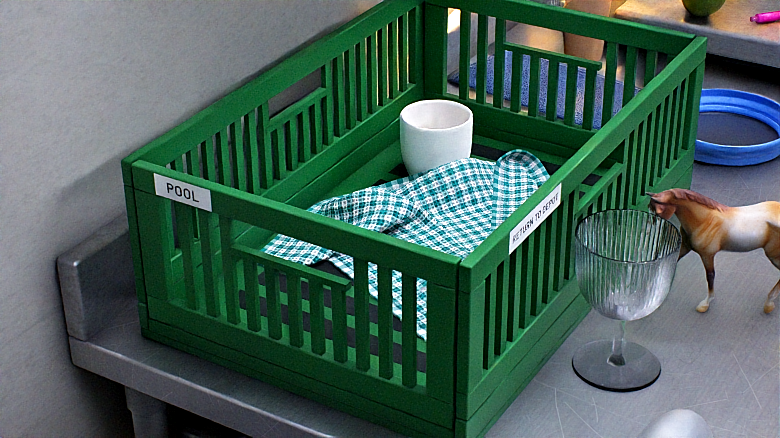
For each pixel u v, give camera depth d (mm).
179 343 1452
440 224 1652
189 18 1534
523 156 1762
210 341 1425
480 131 1858
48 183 1402
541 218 1309
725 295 1541
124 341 1474
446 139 1674
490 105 1837
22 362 1439
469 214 1672
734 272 1582
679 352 1447
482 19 1781
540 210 1301
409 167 1715
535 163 1755
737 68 2078
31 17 1321
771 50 1997
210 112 1468
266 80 1542
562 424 1345
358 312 1294
